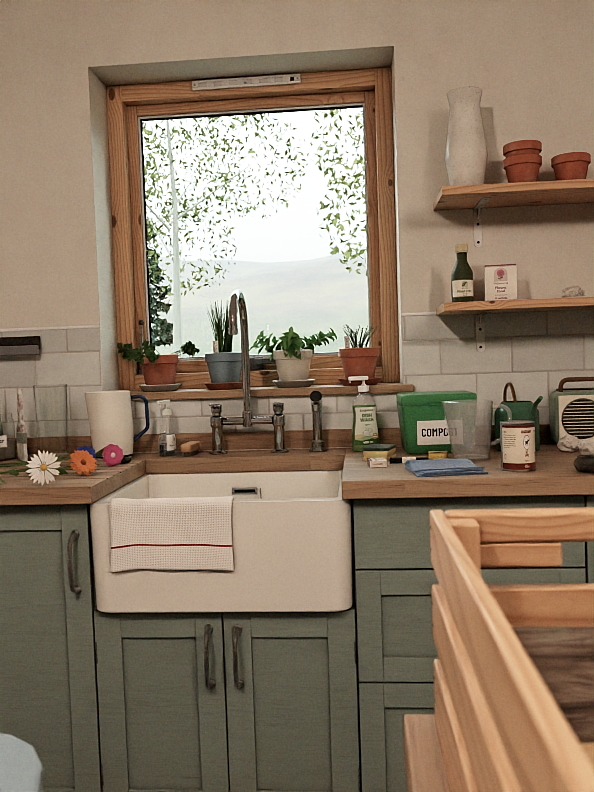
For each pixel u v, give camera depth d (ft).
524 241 7.226
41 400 7.715
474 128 6.711
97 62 7.479
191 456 7.175
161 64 7.488
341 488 5.965
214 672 5.740
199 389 7.882
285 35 7.311
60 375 7.685
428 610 5.603
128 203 8.124
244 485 6.975
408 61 7.227
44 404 7.715
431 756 1.817
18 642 5.888
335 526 5.507
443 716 1.748
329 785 5.739
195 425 7.594
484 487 5.379
